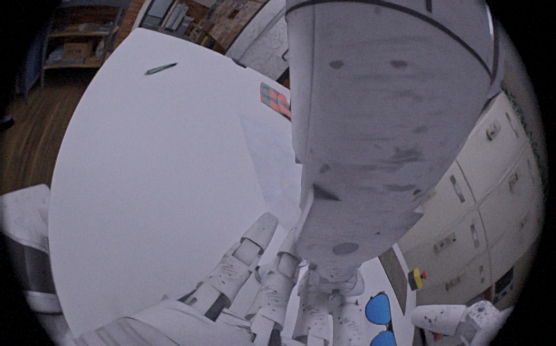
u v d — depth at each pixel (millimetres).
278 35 1071
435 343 365
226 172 212
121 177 114
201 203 162
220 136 248
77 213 68
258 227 83
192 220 144
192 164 183
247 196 211
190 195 158
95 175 94
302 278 80
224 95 345
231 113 314
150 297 78
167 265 104
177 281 101
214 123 258
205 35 2314
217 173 201
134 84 180
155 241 109
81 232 64
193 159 188
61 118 439
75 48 346
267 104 487
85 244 63
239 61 612
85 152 92
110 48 724
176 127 197
